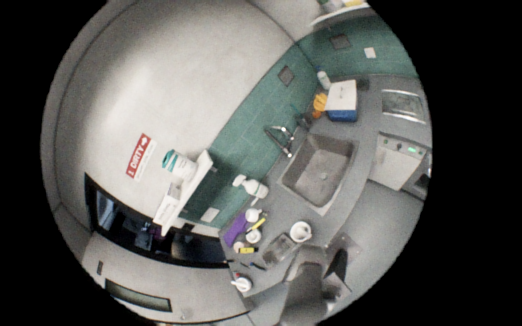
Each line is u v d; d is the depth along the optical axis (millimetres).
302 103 810
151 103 467
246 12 463
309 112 808
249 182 660
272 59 638
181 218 671
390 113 213
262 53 604
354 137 416
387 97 228
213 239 813
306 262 140
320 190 591
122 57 303
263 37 571
